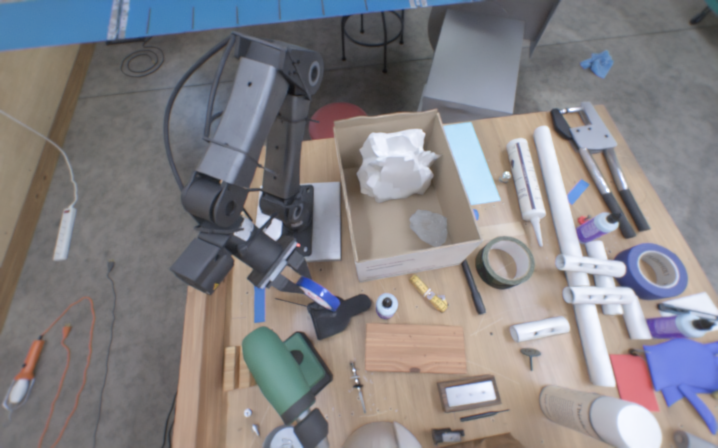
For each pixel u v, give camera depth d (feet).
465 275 2.229
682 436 1.797
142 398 4.580
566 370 2.002
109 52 7.700
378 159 2.040
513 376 1.992
